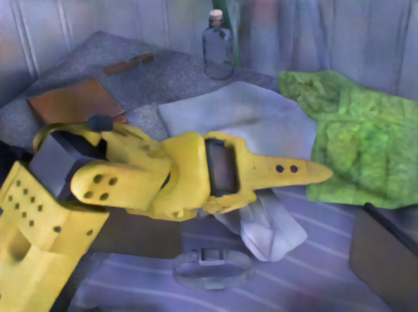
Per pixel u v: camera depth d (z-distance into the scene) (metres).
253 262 0.795
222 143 0.456
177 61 1.086
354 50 1.736
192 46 1.449
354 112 0.915
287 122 0.940
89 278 0.787
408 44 1.656
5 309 0.411
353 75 1.784
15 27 0.997
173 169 0.444
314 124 0.931
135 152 0.420
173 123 0.954
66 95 1.016
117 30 1.209
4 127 0.988
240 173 0.453
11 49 1.005
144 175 0.405
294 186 0.878
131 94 1.030
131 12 1.228
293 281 0.773
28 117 1.002
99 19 1.157
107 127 0.429
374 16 1.652
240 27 1.611
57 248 0.395
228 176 0.451
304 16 1.742
